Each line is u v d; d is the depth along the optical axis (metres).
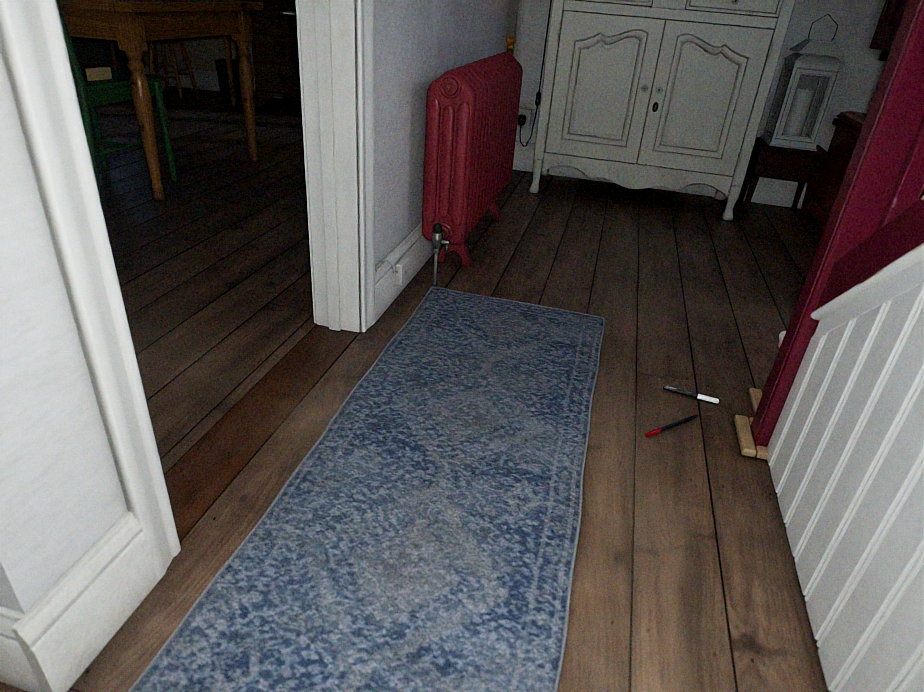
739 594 1.042
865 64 2.834
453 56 2.134
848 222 1.118
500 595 1.001
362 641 0.913
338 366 1.572
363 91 1.424
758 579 1.072
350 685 0.854
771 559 1.114
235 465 1.229
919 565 0.742
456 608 0.974
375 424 1.365
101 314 0.770
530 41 3.143
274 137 3.741
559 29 2.696
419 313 1.847
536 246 2.423
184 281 1.935
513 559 1.067
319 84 1.412
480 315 1.862
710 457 1.357
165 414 1.354
